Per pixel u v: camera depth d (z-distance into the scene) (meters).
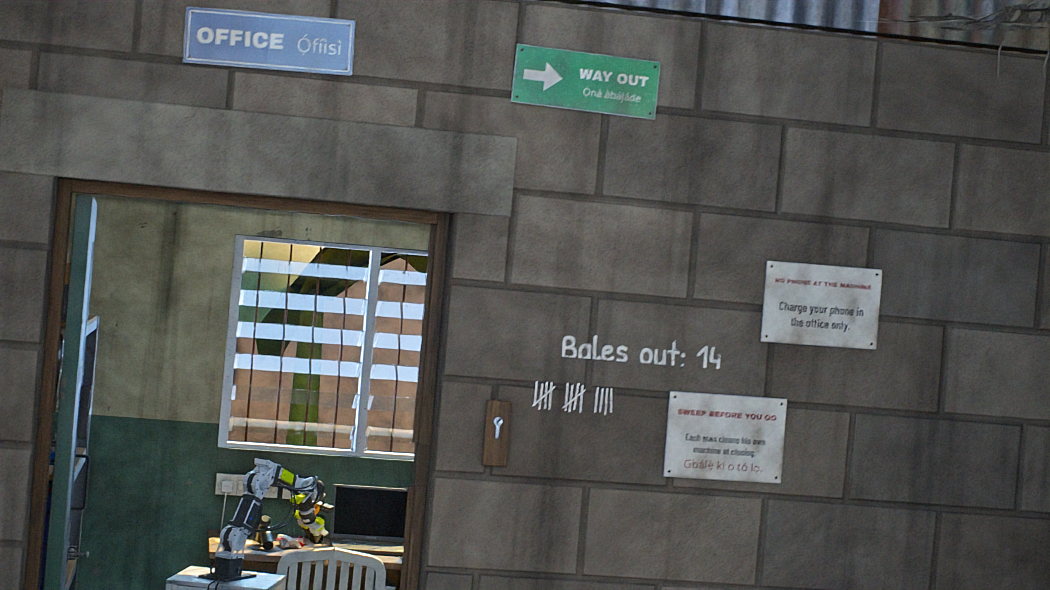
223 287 8.422
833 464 5.069
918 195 5.093
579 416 4.960
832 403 5.065
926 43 5.169
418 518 4.972
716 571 5.023
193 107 4.790
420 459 4.970
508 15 4.914
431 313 4.969
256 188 4.817
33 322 4.741
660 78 4.979
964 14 5.179
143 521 8.386
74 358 4.910
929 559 5.114
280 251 10.023
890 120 5.078
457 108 4.897
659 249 4.986
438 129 4.889
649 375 4.987
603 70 4.950
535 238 4.933
